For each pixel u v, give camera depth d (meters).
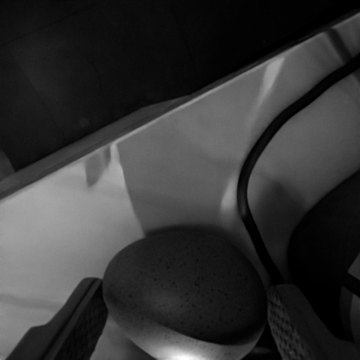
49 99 0.891
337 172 0.162
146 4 0.897
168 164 0.128
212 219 0.144
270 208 0.154
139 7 0.894
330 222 0.142
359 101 0.152
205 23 0.971
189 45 0.975
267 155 0.143
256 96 0.132
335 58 0.139
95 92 0.926
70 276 0.129
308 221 0.155
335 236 0.135
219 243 0.110
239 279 0.097
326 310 0.142
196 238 0.109
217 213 0.144
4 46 0.815
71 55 0.874
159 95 0.993
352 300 0.117
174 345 0.088
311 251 0.144
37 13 0.817
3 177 0.915
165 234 0.113
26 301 0.126
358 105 0.152
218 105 0.127
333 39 0.136
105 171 0.120
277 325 0.102
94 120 0.950
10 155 0.902
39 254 0.121
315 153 0.153
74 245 0.125
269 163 0.145
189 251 0.100
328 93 0.144
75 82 0.899
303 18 1.078
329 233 0.139
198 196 0.138
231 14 0.989
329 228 0.141
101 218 0.125
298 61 0.133
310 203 0.162
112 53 0.908
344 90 0.146
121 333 0.147
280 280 0.165
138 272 0.095
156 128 0.121
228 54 1.028
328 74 0.140
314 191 0.160
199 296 0.089
